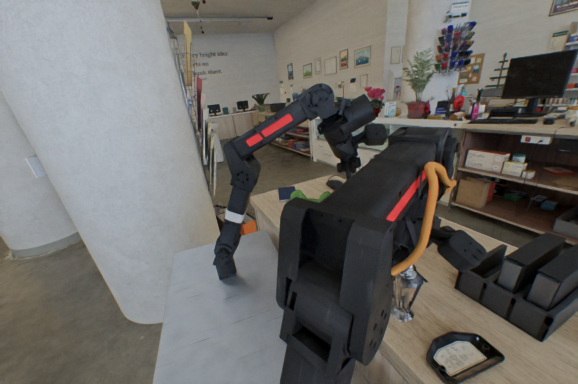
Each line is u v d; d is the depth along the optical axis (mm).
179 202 1509
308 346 194
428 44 3845
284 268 205
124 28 1133
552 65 1964
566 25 5143
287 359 211
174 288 741
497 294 459
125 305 1661
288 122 530
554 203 2174
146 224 1412
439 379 383
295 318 203
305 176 4239
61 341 1645
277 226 885
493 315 471
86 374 1413
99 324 1742
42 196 2659
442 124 2476
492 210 2301
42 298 2073
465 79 7086
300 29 9423
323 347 198
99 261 1518
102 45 1087
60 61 1039
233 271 759
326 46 8312
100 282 2182
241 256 853
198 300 685
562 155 2150
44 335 1708
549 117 1968
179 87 1500
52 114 1110
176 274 802
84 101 1114
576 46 5070
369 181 220
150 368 1402
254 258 834
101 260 1499
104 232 1380
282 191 1160
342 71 7927
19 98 1100
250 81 11807
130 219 1369
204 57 10660
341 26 7441
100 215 1332
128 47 1158
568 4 5040
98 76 1107
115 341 1596
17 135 2442
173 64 1448
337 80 8265
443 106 2771
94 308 1894
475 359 401
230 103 11759
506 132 1967
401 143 294
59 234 2830
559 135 1701
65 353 1557
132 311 1666
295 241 192
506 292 447
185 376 496
